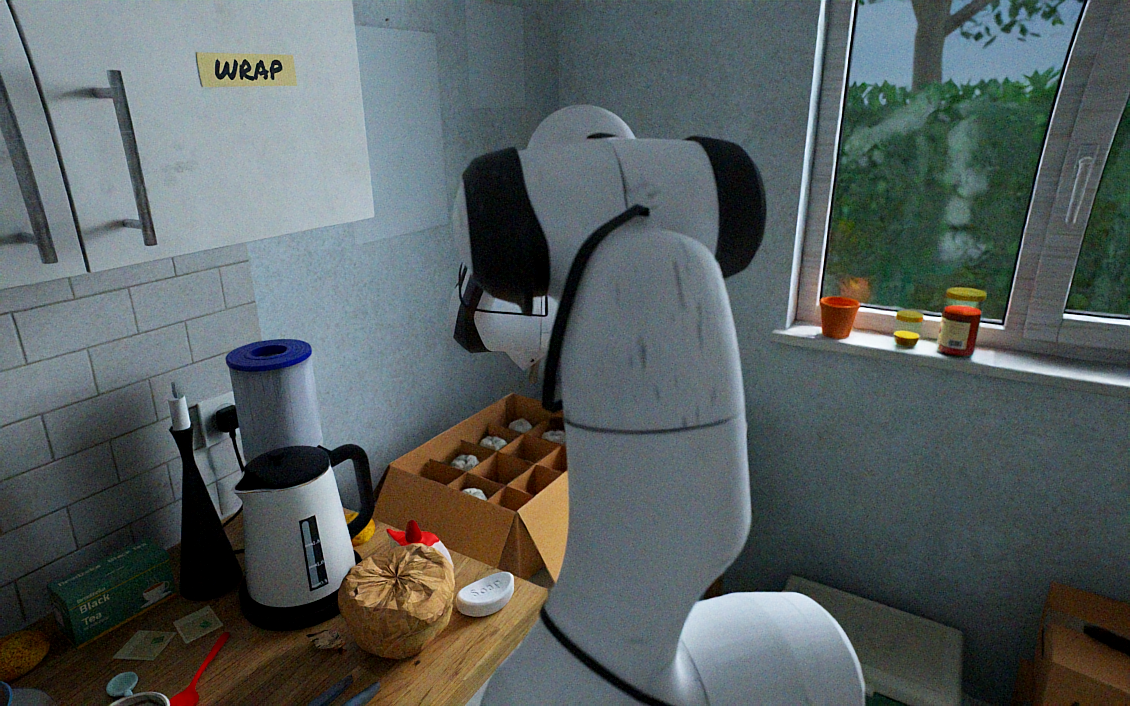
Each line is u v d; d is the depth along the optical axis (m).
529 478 1.486
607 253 0.392
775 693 0.417
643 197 0.446
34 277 0.681
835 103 1.732
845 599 1.867
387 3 1.425
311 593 1.008
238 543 1.203
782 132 1.726
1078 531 1.641
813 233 1.846
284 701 0.888
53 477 1.028
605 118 0.550
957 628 1.850
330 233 1.392
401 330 1.610
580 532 0.413
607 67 1.918
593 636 0.395
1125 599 1.640
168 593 1.070
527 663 0.415
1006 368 1.583
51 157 0.678
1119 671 1.422
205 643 0.985
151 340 1.114
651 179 0.449
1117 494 1.582
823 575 2.010
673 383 0.375
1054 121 1.525
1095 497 1.604
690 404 0.378
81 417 1.045
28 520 1.012
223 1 0.794
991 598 1.783
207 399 1.206
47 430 1.011
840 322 1.759
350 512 1.284
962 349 1.631
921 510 1.811
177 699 0.891
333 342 1.443
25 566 1.021
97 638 1.001
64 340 1.009
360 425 1.548
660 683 0.389
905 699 1.599
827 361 1.828
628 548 0.389
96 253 0.723
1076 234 1.541
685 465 0.380
